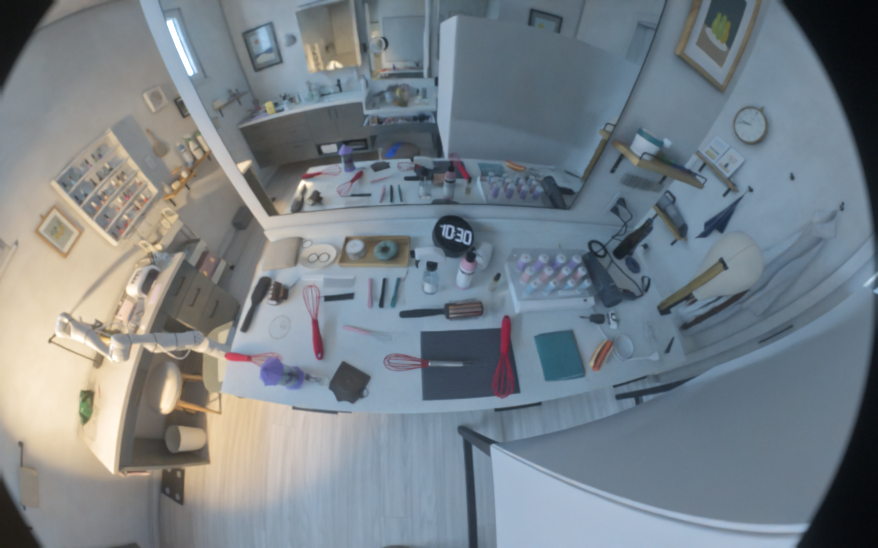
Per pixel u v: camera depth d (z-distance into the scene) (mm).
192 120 1261
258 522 799
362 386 549
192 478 863
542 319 643
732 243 305
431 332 631
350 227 808
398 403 530
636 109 379
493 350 597
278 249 791
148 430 856
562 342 592
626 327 610
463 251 722
